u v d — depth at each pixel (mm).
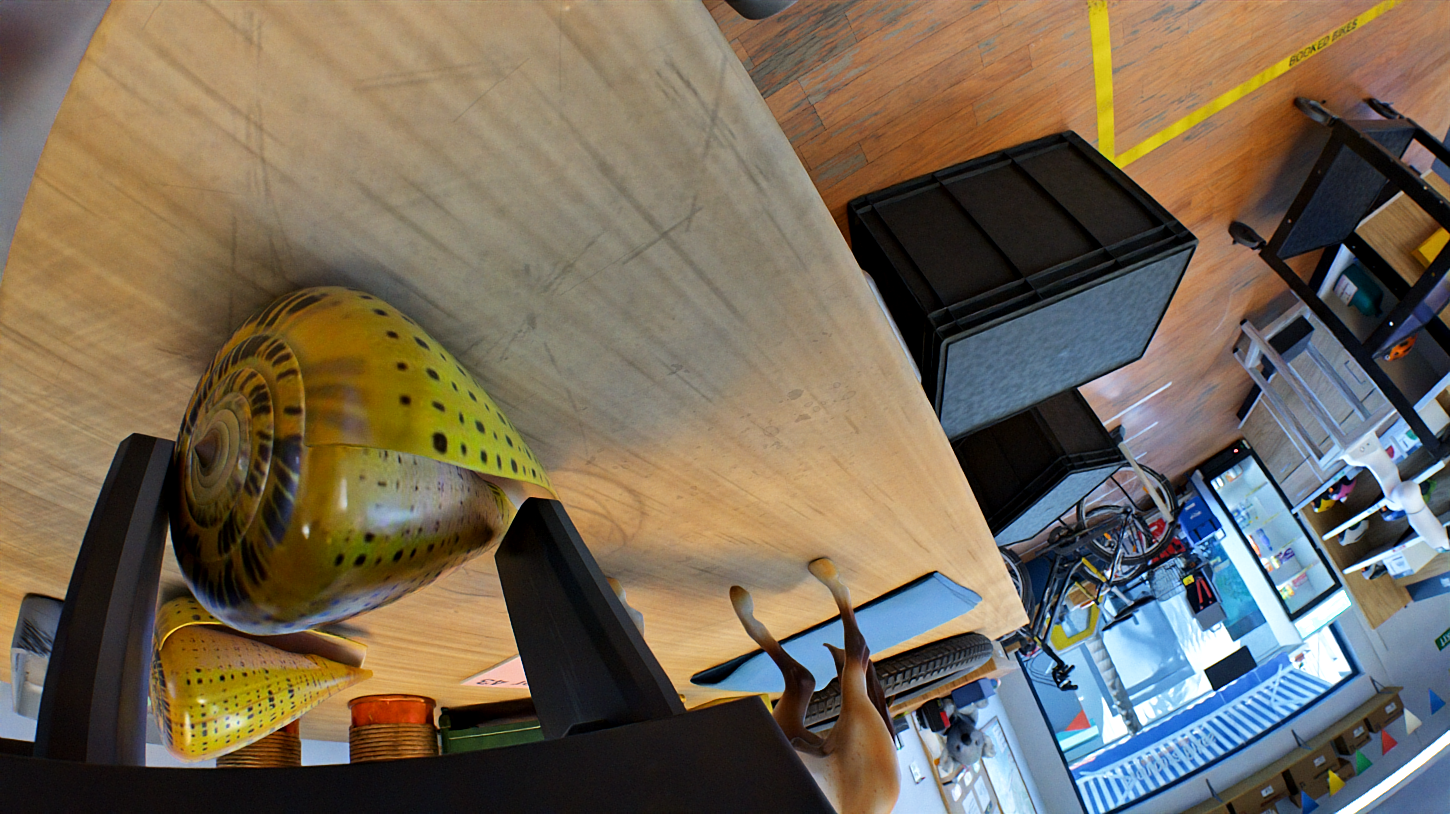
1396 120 1164
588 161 89
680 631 308
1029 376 1112
